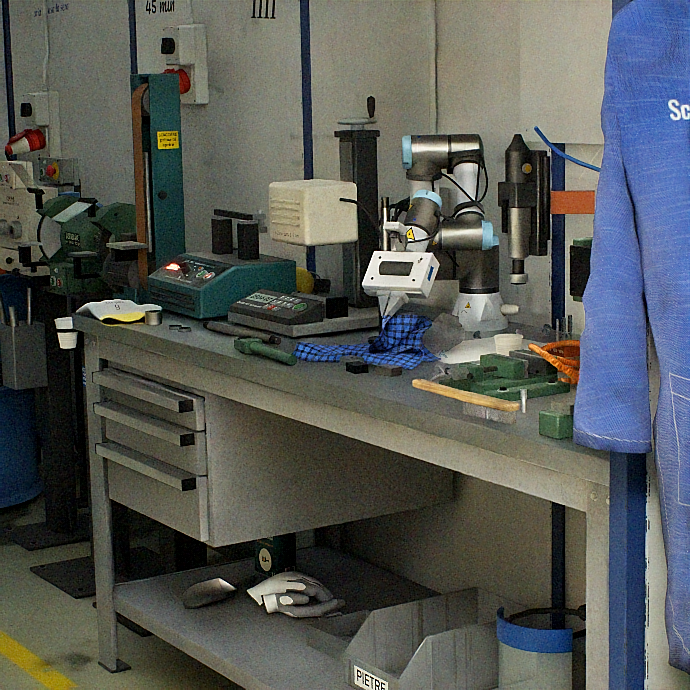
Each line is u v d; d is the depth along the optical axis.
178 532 4.708
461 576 4.237
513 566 4.052
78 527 5.607
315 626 3.888
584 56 3.616
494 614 3.744
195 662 4.369
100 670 4.326
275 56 4.718
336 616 3.922
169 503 3.920
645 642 2.559
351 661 3.599
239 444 3.803
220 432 3.773
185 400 3.753
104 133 5.701
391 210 4.322
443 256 3.797
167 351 3.798
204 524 3.806
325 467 3.934
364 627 3.636
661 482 2.436
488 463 2.873
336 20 4.440
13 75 6.307
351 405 3.176
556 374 3.278
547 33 3.709
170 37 5.034
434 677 3.496
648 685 2.569
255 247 4.134
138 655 4.429
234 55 4.909
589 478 2.621
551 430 2.735
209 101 5.064
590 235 3.691
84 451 5.915
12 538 5.503
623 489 2.496
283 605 4.049
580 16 3.613
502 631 3.303
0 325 5.428
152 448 3.964
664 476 2.420
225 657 3.816
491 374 3.124
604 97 2.383
